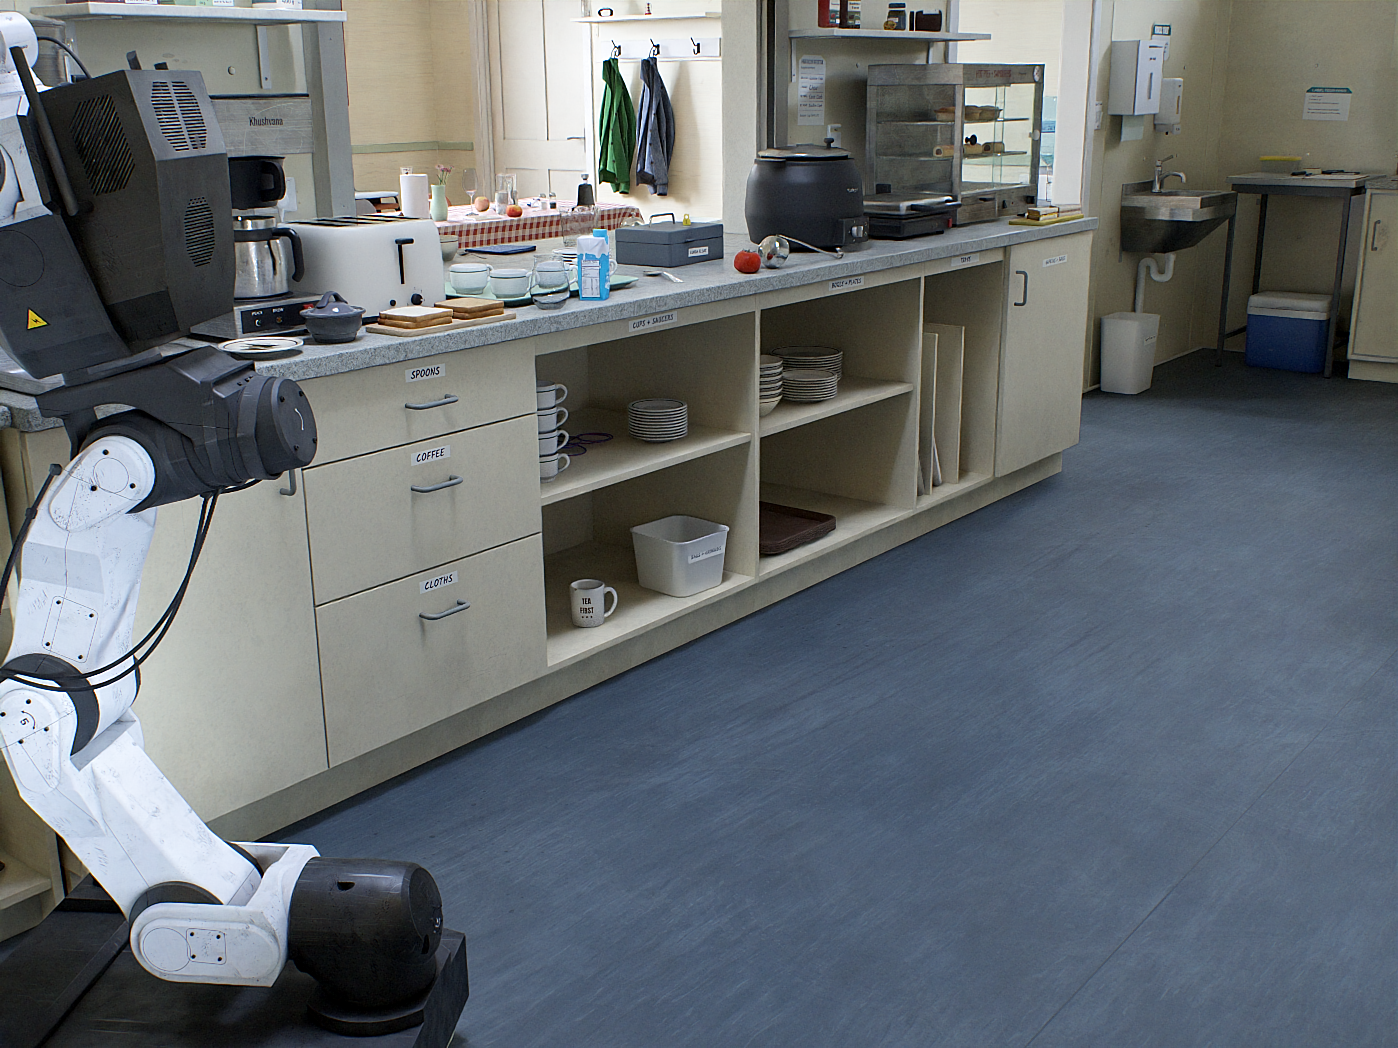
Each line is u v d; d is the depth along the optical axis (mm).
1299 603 3998
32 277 1684
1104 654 3660
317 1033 1952
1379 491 5060
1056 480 5243
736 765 3089
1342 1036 2197
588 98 9179
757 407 3761
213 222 1802
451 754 3154
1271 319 7135
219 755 2633
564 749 3172
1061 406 5131
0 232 1662
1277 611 3940
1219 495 5033
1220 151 7489
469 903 2580
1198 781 2996
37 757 1881
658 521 3866
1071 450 5662
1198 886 2608
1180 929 2477
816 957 2410
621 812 2895
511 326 2983
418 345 2802
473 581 3052
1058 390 5090
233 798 2673
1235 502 4949
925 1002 2289
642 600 3722
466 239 6880
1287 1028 2217
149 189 1658
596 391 4084
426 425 2879
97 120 1809
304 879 1974
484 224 6929
